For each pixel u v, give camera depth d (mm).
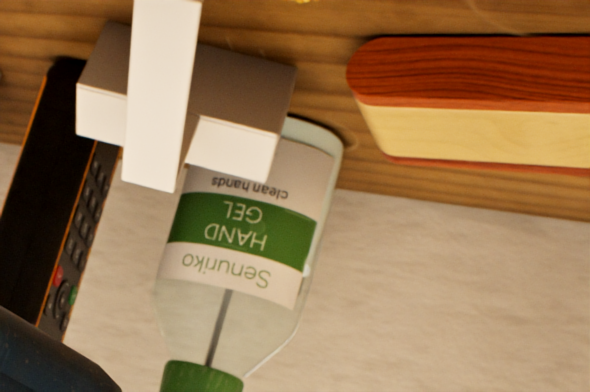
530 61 272
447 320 407
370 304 420
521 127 285
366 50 298
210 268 362
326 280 430
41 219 361
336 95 345
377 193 422
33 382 101
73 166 364
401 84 289
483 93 276
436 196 407
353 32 301
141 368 452
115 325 462
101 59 328
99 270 472
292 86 328
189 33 248
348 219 433
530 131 286
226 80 327
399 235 423
